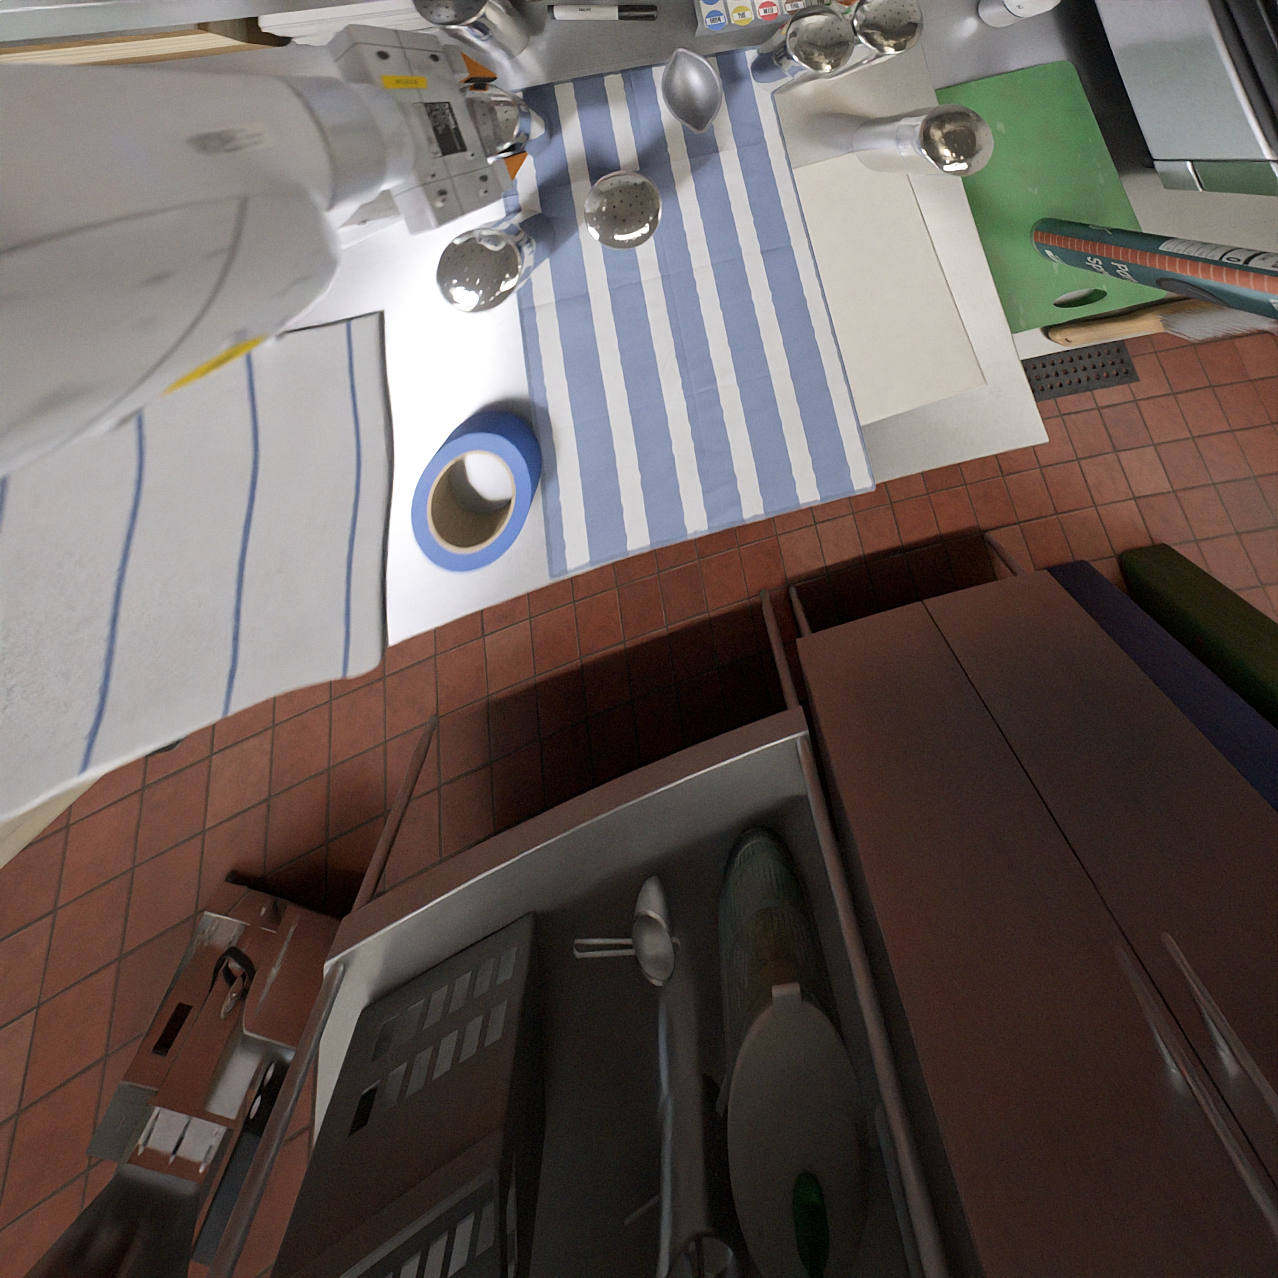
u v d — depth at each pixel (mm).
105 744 279
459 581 303
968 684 899
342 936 819
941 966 671
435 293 325
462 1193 673
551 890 830
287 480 300
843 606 1142
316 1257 675
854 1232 680
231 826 1012
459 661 1066
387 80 184
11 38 189
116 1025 977
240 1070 872
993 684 895
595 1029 816
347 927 825
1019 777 795
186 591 290
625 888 837
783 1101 684
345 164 145
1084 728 837
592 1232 796
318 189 139
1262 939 676
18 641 284
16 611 285
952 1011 648
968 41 492
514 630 1081
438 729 1051
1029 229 455
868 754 835
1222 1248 556
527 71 354
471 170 213
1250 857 725
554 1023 813
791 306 343
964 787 791
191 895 999
